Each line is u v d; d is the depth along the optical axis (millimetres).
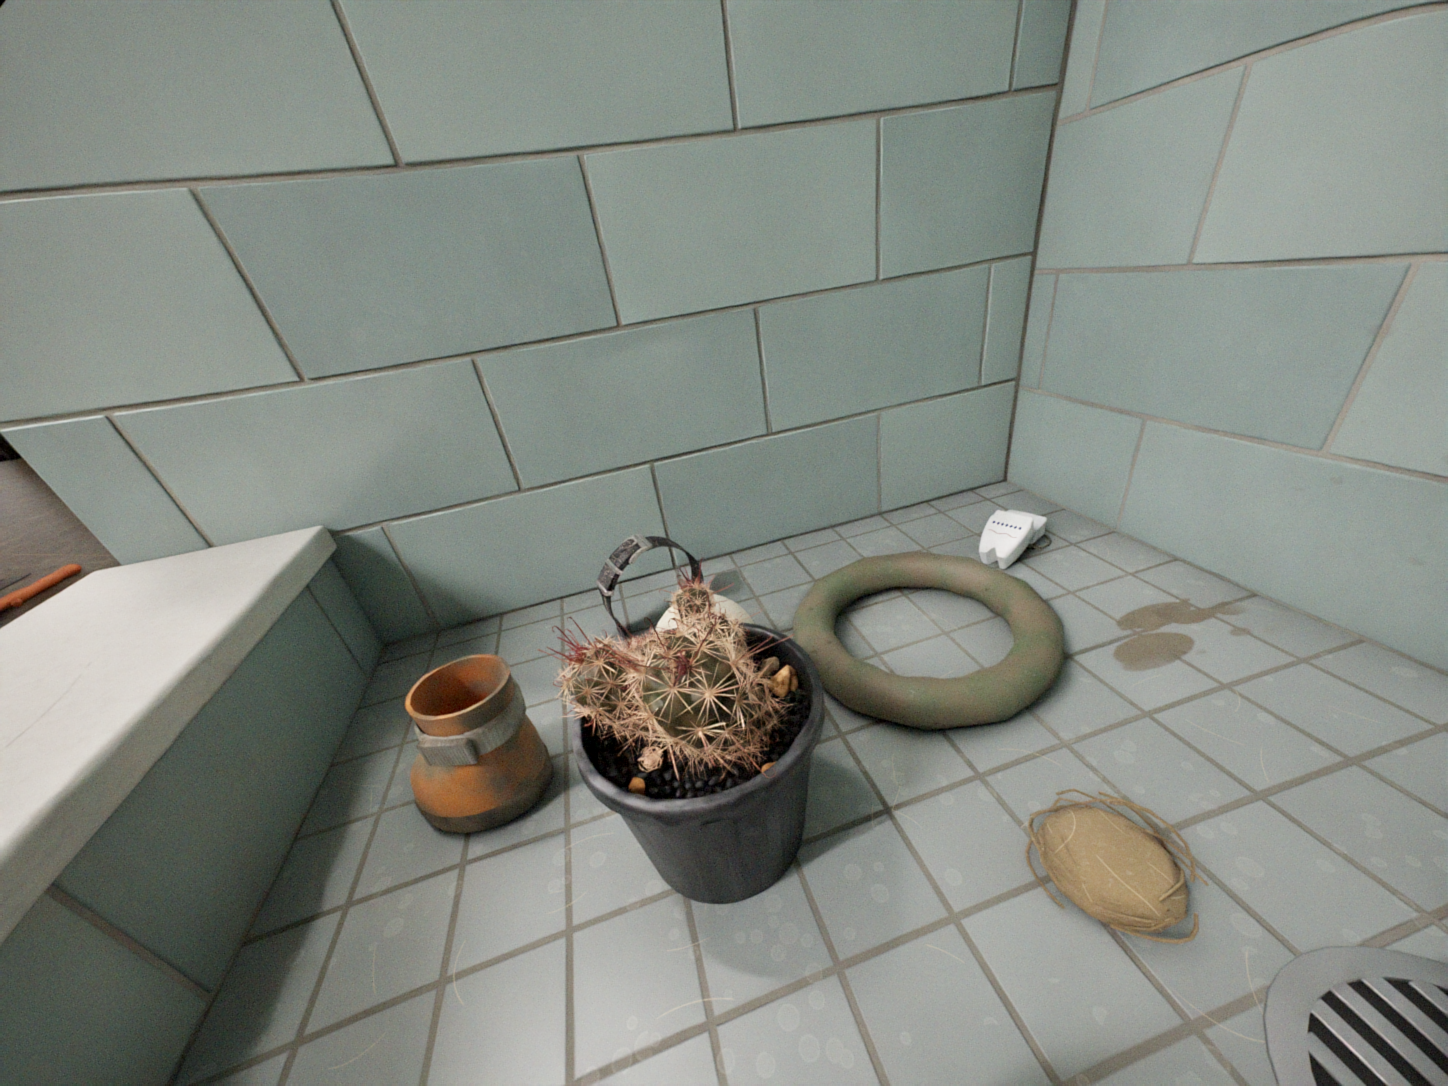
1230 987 187
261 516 369
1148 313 368
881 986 197
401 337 345
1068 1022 183
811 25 333
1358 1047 171
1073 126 387
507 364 368
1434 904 201
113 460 336
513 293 351
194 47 273
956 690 280
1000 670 287
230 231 304
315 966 232
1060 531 446
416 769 271
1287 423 313
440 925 238
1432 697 272
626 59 316
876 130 368
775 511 481
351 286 327
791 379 430
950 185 397
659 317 382
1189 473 368
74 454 330
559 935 228
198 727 251
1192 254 337
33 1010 173
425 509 396
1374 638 303
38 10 255
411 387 359
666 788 197
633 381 397
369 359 346
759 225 373
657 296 376
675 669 166
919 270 419
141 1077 197
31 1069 168
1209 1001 185
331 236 315
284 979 230
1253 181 302
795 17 329
